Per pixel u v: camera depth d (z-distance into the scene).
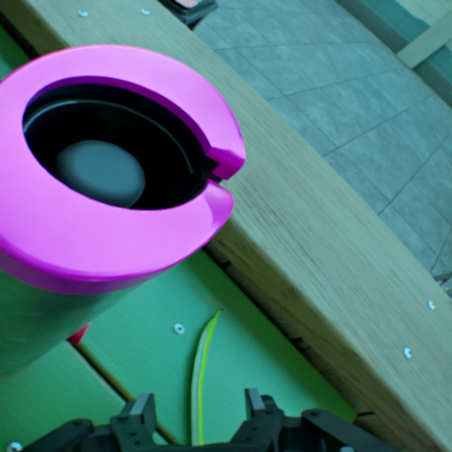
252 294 0.332
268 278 0.285
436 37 4.367
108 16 0.342
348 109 2.954
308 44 3.343
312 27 3.689
